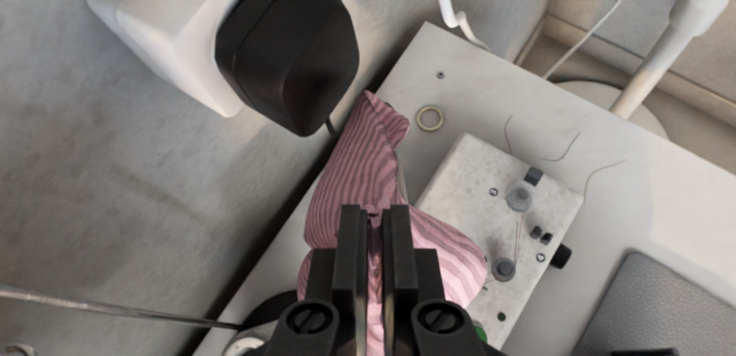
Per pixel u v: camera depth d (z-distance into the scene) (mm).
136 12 195
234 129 339
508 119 458
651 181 431
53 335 287
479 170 397
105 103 237
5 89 191
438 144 458
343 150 210
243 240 437
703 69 1110
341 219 141
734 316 391
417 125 465
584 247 420
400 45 521
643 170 434
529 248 377
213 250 400
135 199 290
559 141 448
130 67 239
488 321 365
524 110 460
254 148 374
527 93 464
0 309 243
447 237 180
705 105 1189
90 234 273
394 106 472
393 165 169
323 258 139
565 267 417
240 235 427
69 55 208
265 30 198
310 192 455
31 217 233
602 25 1175
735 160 1168
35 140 214
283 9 200
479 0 689
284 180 446
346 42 221
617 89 1221
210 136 320
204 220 365
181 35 192
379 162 171
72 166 239
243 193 394
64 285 275
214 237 391
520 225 382
